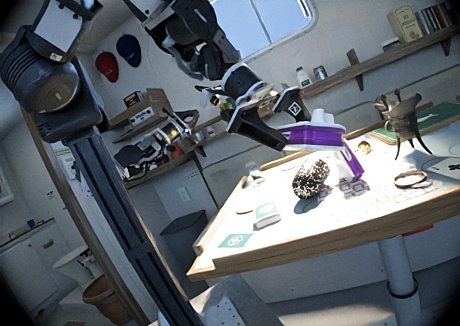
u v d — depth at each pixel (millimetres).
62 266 1885
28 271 1985
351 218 404
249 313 607
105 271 1306
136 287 1423
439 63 1201
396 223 332
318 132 285
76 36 294
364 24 1271
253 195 765
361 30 1283
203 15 323
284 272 1143
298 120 387
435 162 437
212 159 1740
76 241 2436
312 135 284
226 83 368
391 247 616
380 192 436
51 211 2442
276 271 1154
